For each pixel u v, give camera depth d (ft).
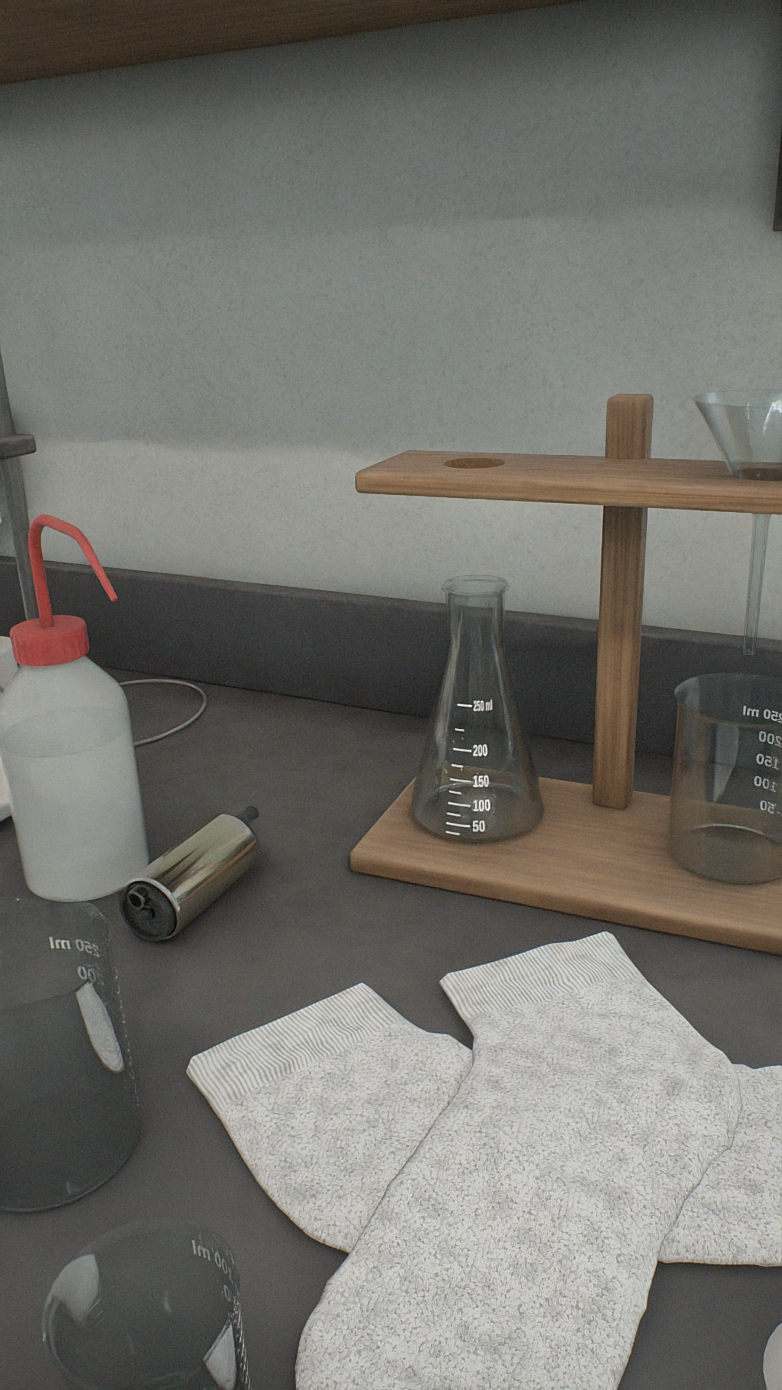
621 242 2.142
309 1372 1.056
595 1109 1.325
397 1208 1.205
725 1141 1.295
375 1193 1.256
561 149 2.129
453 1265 1.154
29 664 1.800
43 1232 1.254
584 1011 1.554
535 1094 1.347
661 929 1.770
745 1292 1.151
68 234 2.714
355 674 2.704
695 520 2.275
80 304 2.774
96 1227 1.259
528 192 2.186
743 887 1.817
